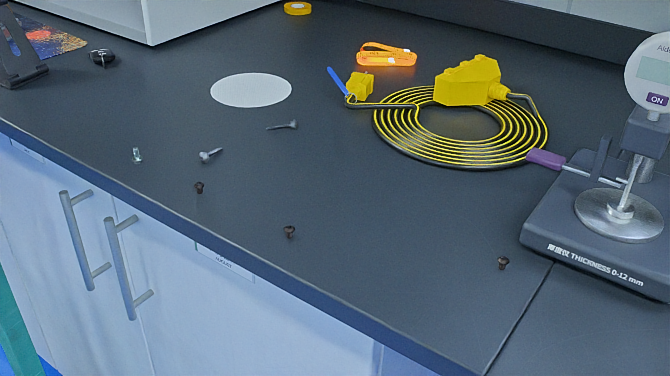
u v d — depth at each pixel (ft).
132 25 3.117
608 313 1.592
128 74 2.827
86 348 3.614
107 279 2.900
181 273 2.403
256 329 2.251
